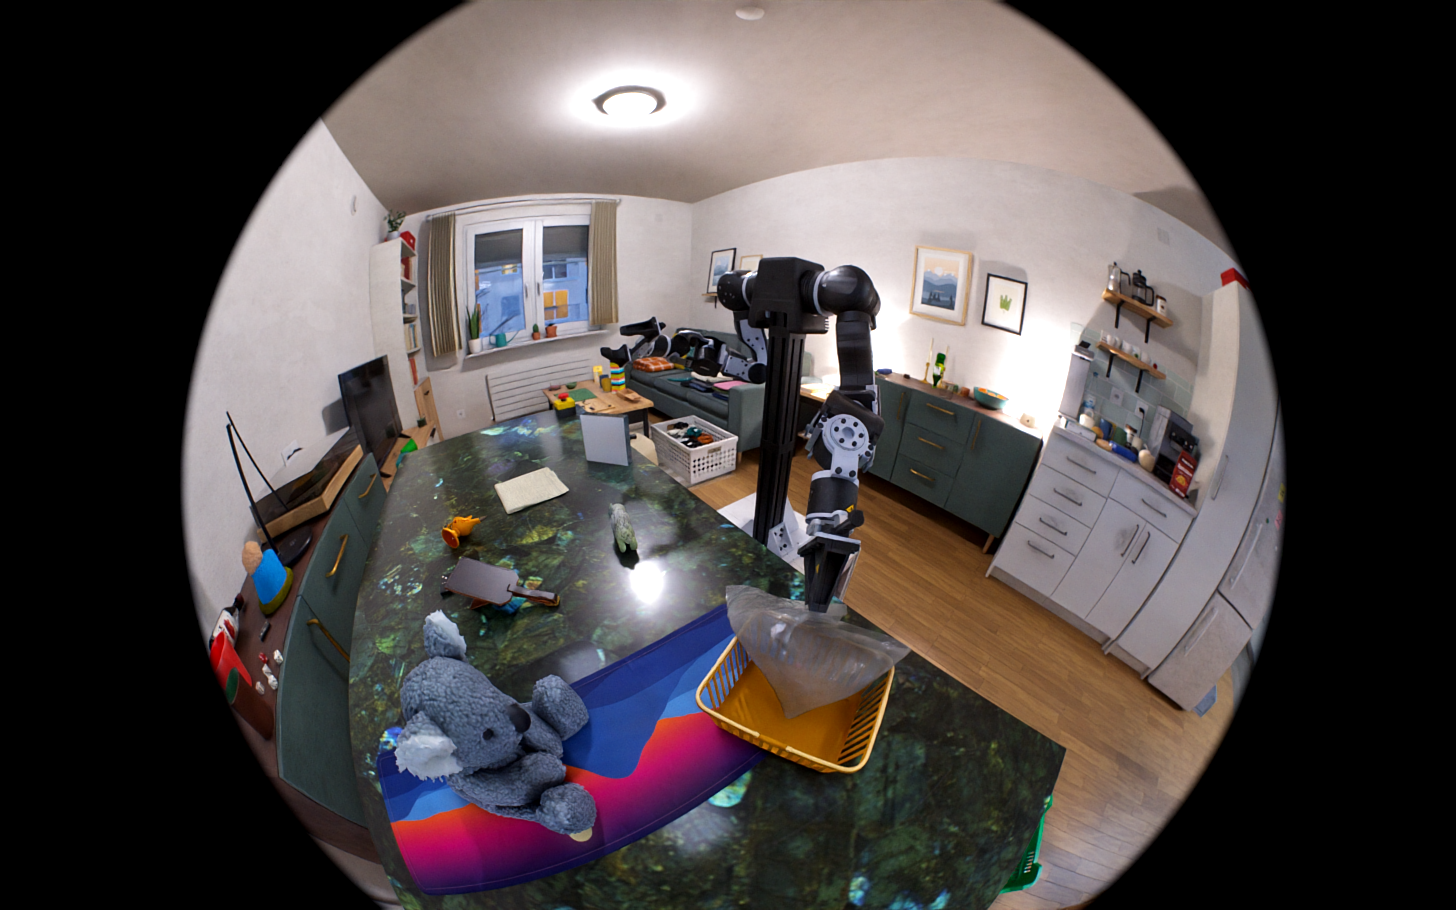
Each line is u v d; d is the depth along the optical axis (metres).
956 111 0.668
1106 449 0.835
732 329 3.364
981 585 1.432
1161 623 0.554
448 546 0.511
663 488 0.744
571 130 1.146
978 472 1.547
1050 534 1.136
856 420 0.378
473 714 0.153
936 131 0.933
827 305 0.567
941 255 1.569
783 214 2.358
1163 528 0.599
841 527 0.307
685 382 2.831
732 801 0.234
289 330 0.352
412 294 1.787
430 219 1.546
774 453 0.831
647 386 3.285
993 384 1.641
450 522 0.574
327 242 0.428
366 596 0.349
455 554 0.496
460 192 1.453
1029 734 0.238
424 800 0.136
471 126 0.684
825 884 0.144
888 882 0.132
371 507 0.680
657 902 0.126
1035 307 1.248
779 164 1.936
